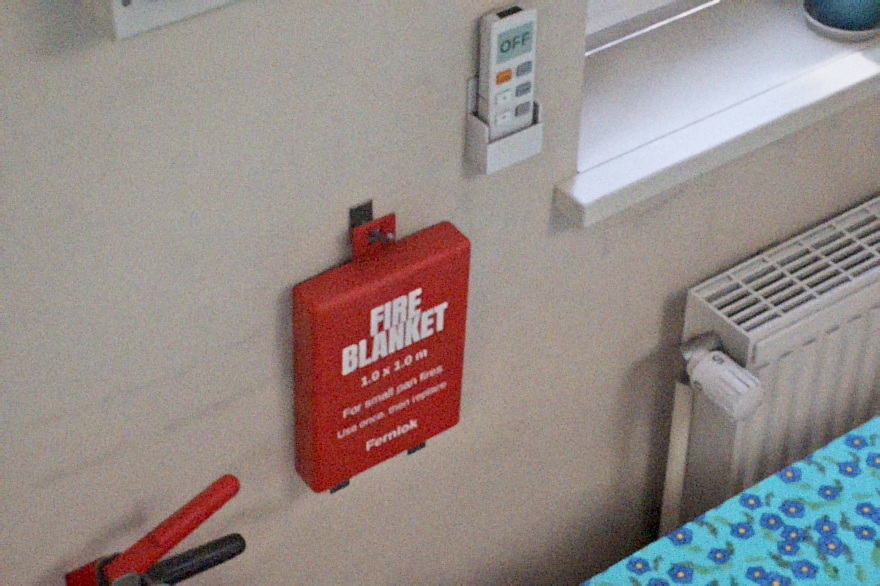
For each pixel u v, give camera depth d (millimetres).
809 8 1992
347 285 1594
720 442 1984
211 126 1465
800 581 1640
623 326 1957
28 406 1508
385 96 1563
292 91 1497
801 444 2055
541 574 2123
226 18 1417
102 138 1407
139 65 1391
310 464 1707
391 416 1725
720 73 1905
